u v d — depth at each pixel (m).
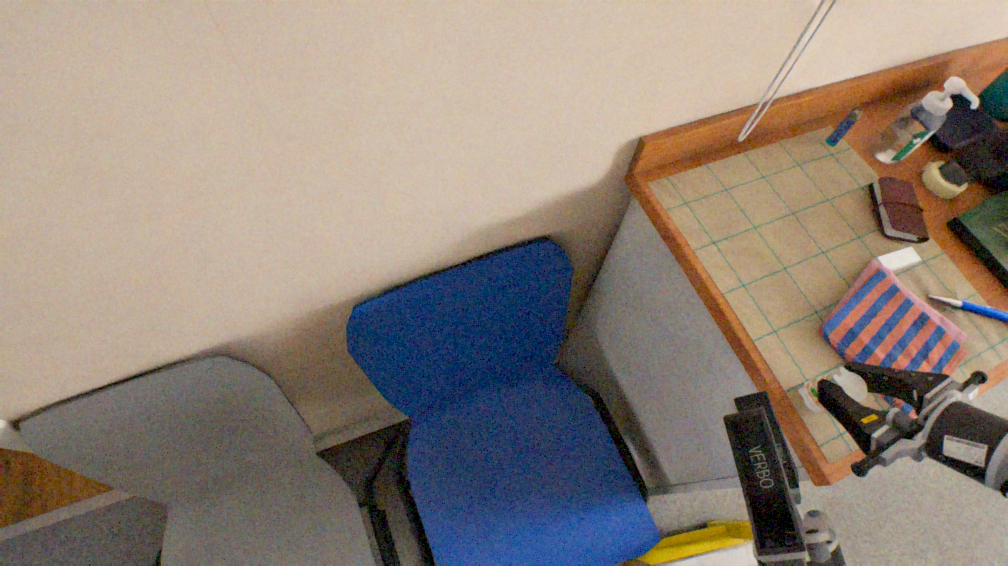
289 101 0.357
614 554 0.826
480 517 0.855
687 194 0.610
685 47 0.466
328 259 0.562
